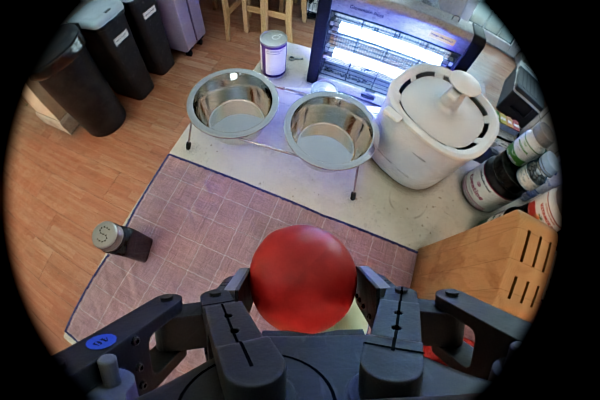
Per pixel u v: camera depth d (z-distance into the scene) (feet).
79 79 3.829
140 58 4.937
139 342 0.218
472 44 1.434
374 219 1.485
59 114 4.719
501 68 6.778
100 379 0.170
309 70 2.205
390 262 1.384
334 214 1.488
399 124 1.250
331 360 0.186
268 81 1.502
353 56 2.001
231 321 0.217
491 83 6.404
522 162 1.208
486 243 0.864
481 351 0.209
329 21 1.742
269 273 0.381
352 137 1.574
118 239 1.065
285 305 0.362
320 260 0.376
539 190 1.412
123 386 0.173
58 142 5.079
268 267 0.386
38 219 4.362
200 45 6.398
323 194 1.537
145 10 4.441
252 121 1.621
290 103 1.812
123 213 4.501
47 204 4.495
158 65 5.615
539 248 0.713
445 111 1.231
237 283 0.370
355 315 0.993
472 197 1.498
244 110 1.655
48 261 4.063
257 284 0.392
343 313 0.382
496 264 0.771
